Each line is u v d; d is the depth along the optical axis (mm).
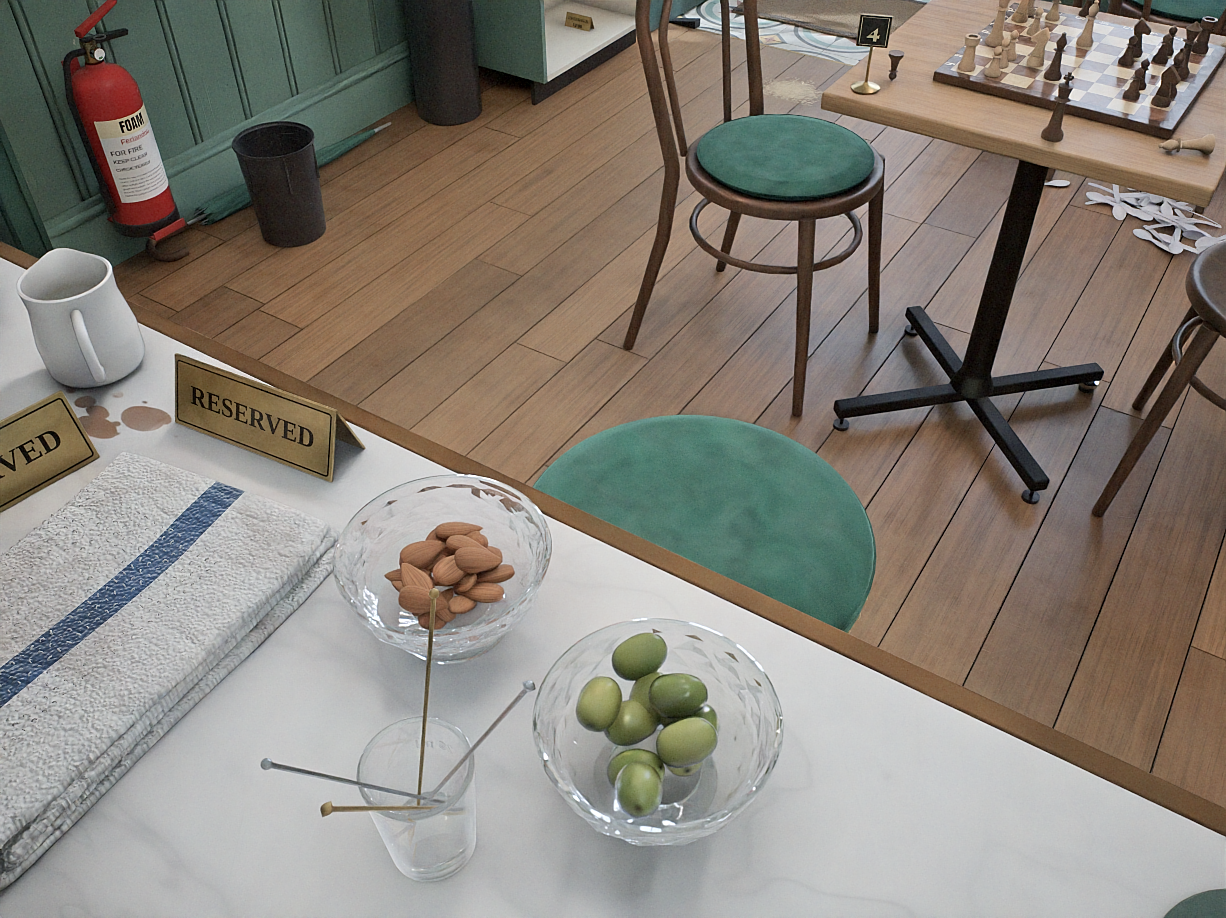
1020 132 1636
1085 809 472
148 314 749
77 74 2367
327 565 571
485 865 454
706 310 2578
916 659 1822
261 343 2483
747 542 985
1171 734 1714
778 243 2800
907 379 2382
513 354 2451
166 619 523
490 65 3413
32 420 612
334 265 2727
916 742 497
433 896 444
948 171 3086
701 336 2501
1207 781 1652
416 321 2547
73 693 492
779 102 3423
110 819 469
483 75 3579
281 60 2957
